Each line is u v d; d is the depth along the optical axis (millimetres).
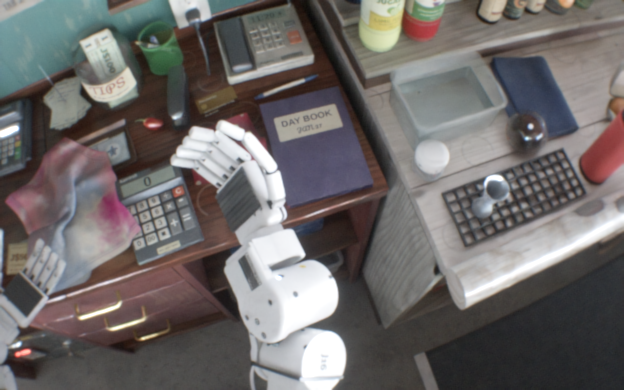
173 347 1736
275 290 548
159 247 919
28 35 912
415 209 924
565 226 824
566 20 987
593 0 1017
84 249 923
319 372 579
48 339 1420
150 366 1711
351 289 1793
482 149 939
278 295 546
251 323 584
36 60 988
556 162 910
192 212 941
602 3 1014
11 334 801
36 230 954
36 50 962
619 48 1036
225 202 651
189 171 990
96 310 1015
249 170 620
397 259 1179
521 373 1634
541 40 1021
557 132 926
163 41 1106
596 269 1760
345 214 1381
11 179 1006
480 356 1670
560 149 920
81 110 1026
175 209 944
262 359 611
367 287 1724
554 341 1666
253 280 567
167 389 1678
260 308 566
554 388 1599
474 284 792
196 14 986
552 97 949
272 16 1090
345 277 1713
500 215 878
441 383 1644
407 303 1214
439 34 970
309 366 568
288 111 1012
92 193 976
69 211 947
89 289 911
